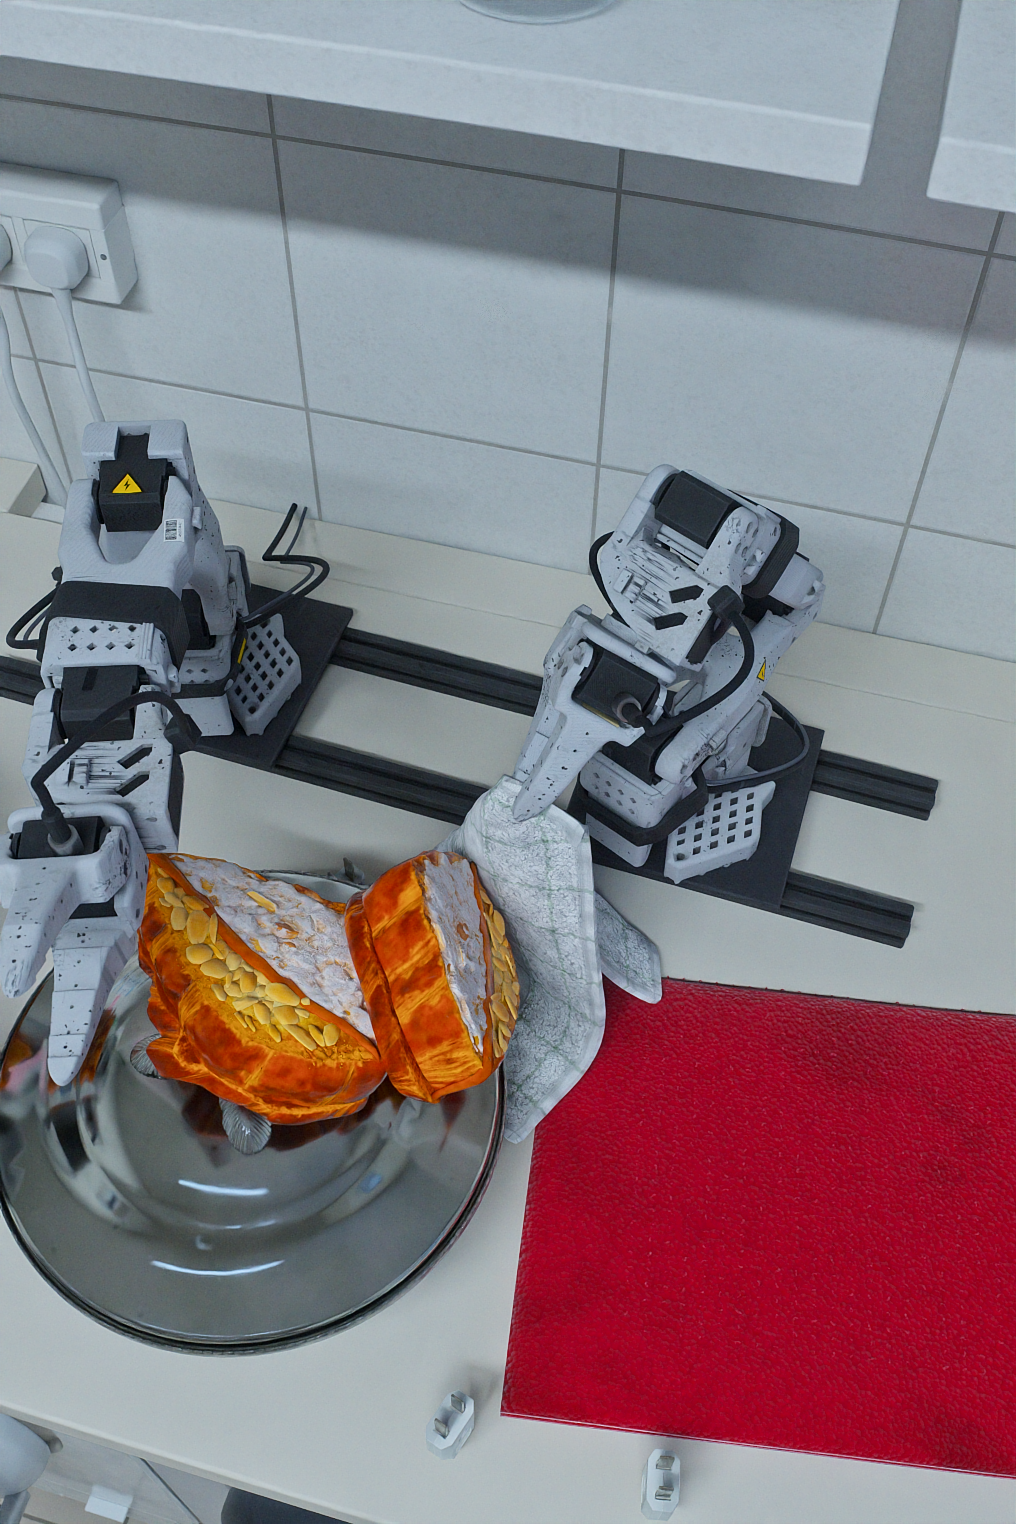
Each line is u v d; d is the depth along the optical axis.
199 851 0.912
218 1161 0.689
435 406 0.969
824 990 0.859
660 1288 0.748
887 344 0.841
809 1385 0.719
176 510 0.704
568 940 0.770
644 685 0.667
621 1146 0.792
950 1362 0.727
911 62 0.713
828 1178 0.783
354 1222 0.696
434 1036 0.650
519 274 0.871
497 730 0.969
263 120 0.834
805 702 0.985
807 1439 0.705
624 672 0.663
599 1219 0.768
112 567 0.682
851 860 0.912
